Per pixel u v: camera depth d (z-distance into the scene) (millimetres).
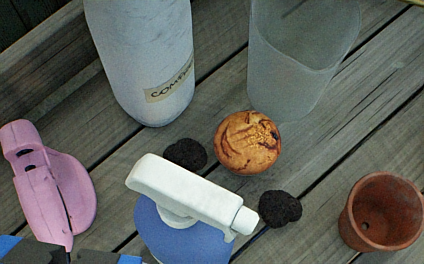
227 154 506
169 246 379
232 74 583
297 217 528
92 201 539
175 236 367
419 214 489
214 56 586
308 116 579
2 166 549
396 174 488
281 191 525
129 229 545
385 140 580
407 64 599
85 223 534
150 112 513
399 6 613
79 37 519
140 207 390
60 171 489
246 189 560
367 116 584
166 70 445
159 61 424
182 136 566
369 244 475
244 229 294
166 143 564
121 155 558
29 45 479
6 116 534
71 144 557
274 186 562
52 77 540
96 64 1430
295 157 570
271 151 508
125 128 564
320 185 566
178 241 371
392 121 585
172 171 296
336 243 555
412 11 613
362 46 600
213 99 576
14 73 488
